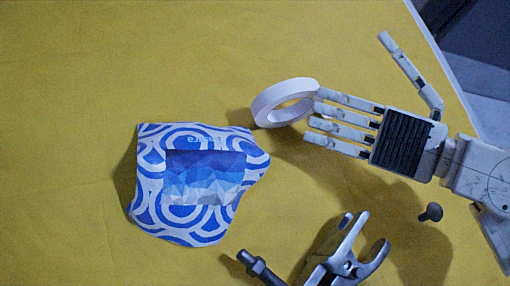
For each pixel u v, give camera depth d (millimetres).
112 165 493
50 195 454
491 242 411
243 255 439
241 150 474
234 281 466
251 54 634
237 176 468
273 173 547
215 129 497
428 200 596
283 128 585
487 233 412
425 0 2299
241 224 502
